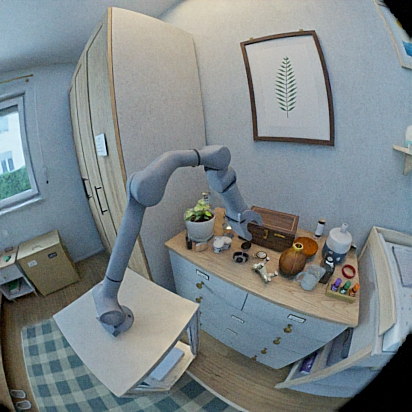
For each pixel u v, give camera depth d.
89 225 1.801
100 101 0.628
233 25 0.545
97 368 0.190
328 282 0.314
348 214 0.439
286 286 0.384
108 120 0.587
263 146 0.723
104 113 0.622
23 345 0.429
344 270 0.314
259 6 0.381
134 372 0.198
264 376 0.372
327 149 0.477
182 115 0.794
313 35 0.288
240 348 0.569
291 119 0.562
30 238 1.266
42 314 0.855
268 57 0.512
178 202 0.876
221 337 0.678
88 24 0.729
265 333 0.412
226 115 0.821
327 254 0.370
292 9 0.278
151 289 0.491
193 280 0.684
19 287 0.938
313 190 0.576
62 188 1.516
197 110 0.867
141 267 0.845
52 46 0.807
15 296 0.823
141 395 0.181
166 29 0.601
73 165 1.572
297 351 0.279
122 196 0.689
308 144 0.544
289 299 0.333
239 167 0.867
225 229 0.702
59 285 1.207
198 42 0.743
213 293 0.598
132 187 0.314
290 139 0.591
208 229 0.697
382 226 0.271
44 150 1.306
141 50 0.552
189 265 0.666
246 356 0.576
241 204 0.463
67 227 1.598
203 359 0.630
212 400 0.298
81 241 1.738
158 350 0.269
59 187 1.490
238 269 0.522
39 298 1.032
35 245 1.134
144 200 0.304
